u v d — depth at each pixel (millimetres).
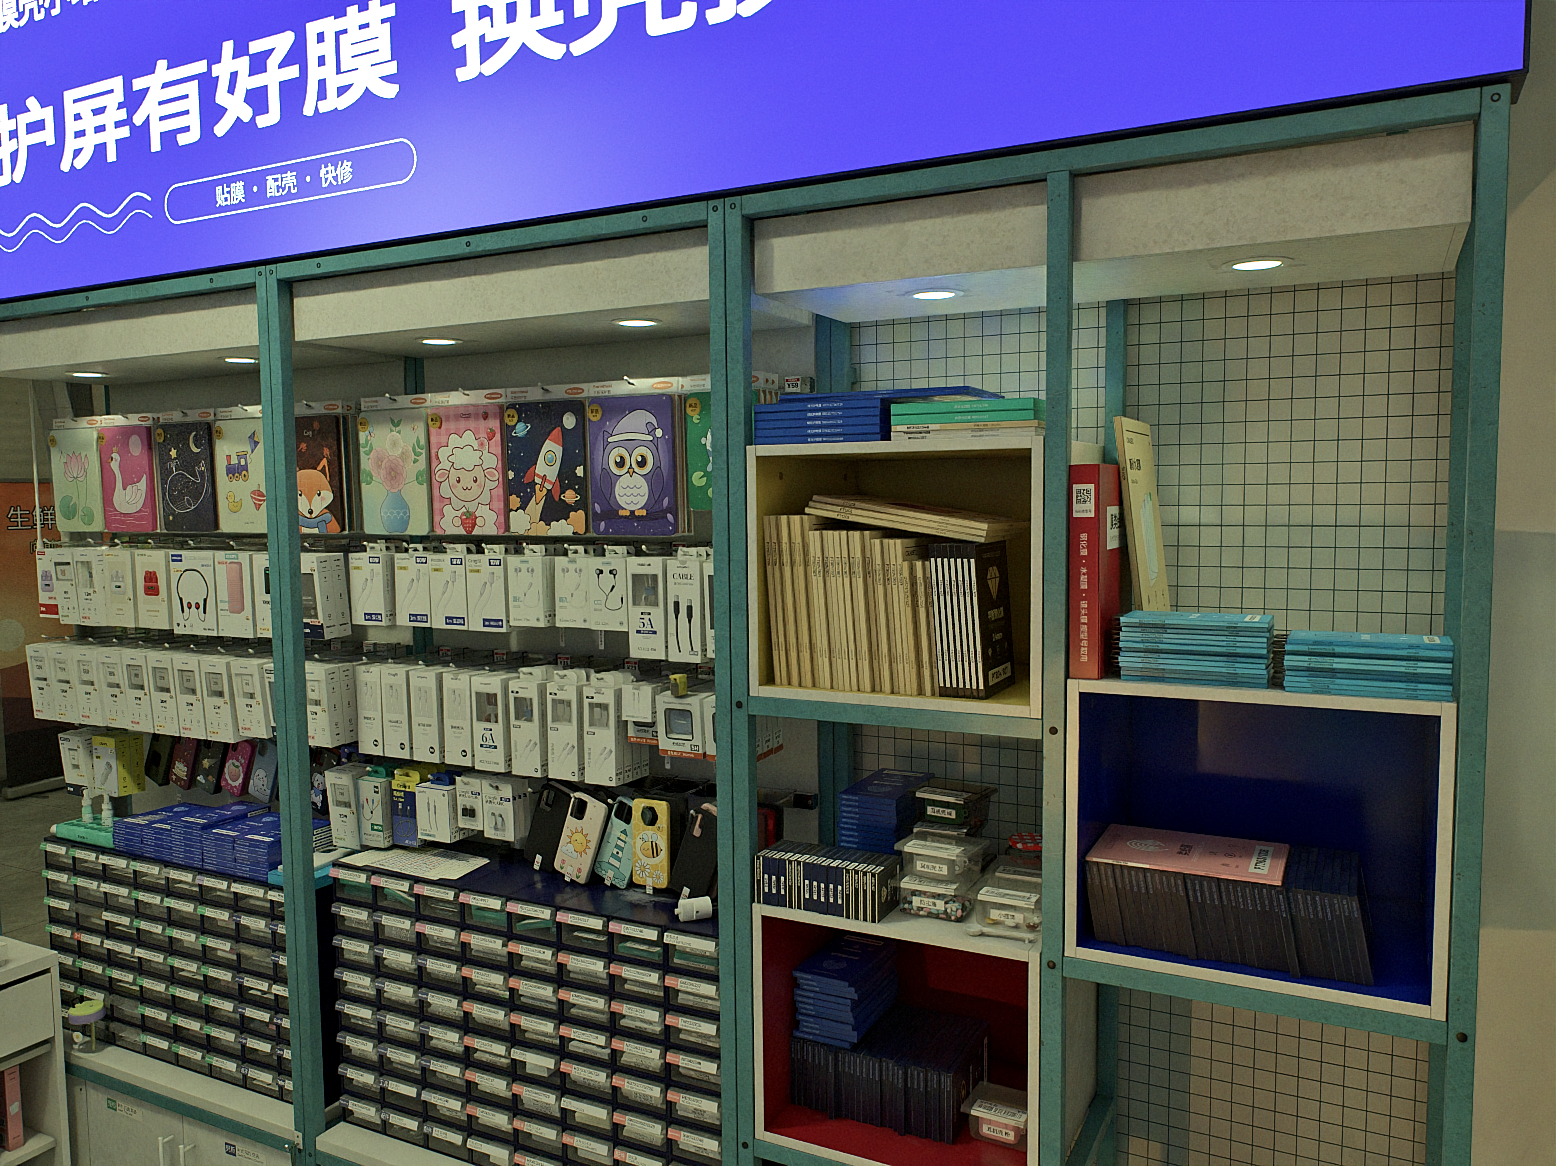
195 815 2680
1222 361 1891
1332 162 1430
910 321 2101
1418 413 1769
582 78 1883
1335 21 1386
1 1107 2672
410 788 2424
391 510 2403
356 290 2196
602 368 2374
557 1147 2204
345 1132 2399
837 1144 1838
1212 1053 1981
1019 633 2034
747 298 1796
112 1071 2688
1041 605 1606
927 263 1677
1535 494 1708
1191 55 1461
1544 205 1677
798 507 1931
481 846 2493
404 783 2431
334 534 2763
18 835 6447
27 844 6275
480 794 2339
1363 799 1803
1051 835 1621
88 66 2452
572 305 1970
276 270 2244
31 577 7294
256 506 2615
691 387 2064
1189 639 1541
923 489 2096
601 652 2429
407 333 2193
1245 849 1658
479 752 2303
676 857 2165
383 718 2428
